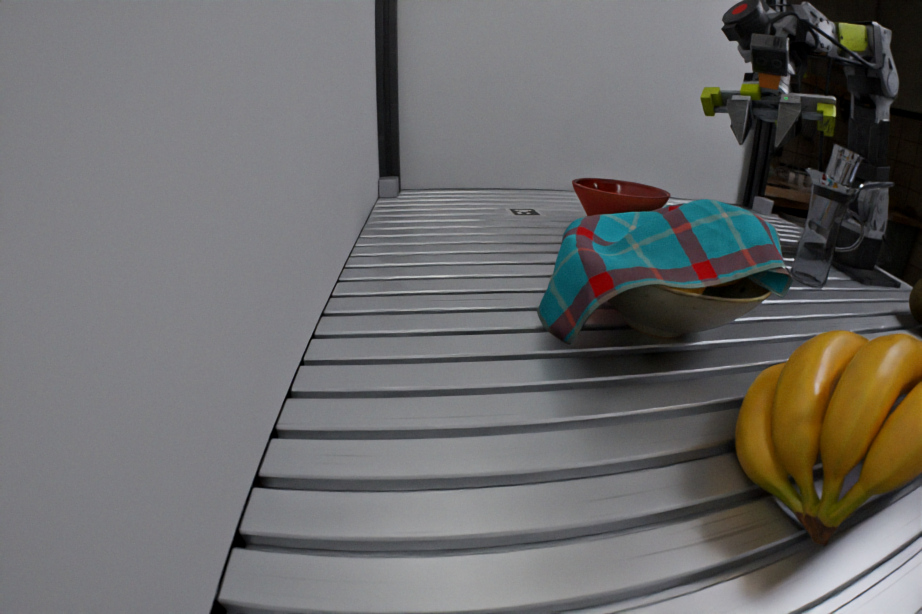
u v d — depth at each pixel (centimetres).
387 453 21.4
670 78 75.1
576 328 29.0
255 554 15.3
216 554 14.0
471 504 18.6
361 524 17.3
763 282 25.9
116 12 7.8
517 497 18.9
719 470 19.4
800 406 15.9
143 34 9.3
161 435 11.8
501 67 73.6
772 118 36.0
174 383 13.0
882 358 13.5
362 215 58.7
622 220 35.3
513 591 14.5
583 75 74.9
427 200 75.6
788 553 15.0
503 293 40.3
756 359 28.9
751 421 19.1
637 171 85.4
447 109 77.2
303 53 26.9
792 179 150.4
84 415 8.2
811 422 15.3
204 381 15.2
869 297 41.1
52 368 7.2
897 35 129.1
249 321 20.2
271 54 20.8
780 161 194.3
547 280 42.2
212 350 16.1
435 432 23.6
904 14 117.0
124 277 10.3
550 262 47.2
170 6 10.3
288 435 23.1
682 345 31.3
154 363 11.8
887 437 11.5
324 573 14.9
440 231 57.1
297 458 20.7
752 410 19.7
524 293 39.4
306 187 30.5
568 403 25.2
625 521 17.6
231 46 15.7
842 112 174.5
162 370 12.3
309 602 13.6
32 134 6.0
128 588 8.3
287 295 26.5
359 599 14.0
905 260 159.5
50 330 7.2
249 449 19.1
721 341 31.6
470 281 41.8
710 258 26.3
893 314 37.5
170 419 12.5
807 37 31.7
